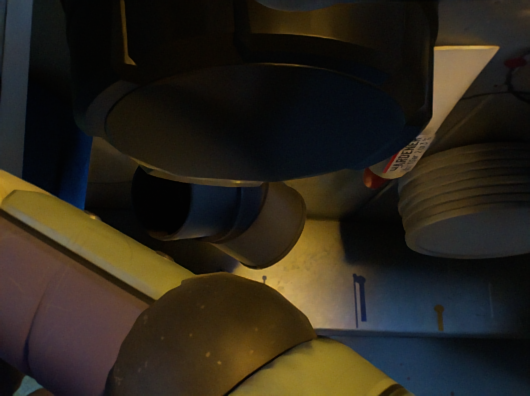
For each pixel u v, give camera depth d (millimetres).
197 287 85
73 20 328
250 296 85
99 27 307
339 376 78
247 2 283
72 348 86
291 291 647
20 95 256
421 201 551
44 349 87
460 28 405
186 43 289
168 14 292
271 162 375
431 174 546
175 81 301
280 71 296
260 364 80
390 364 680
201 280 87
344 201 635
